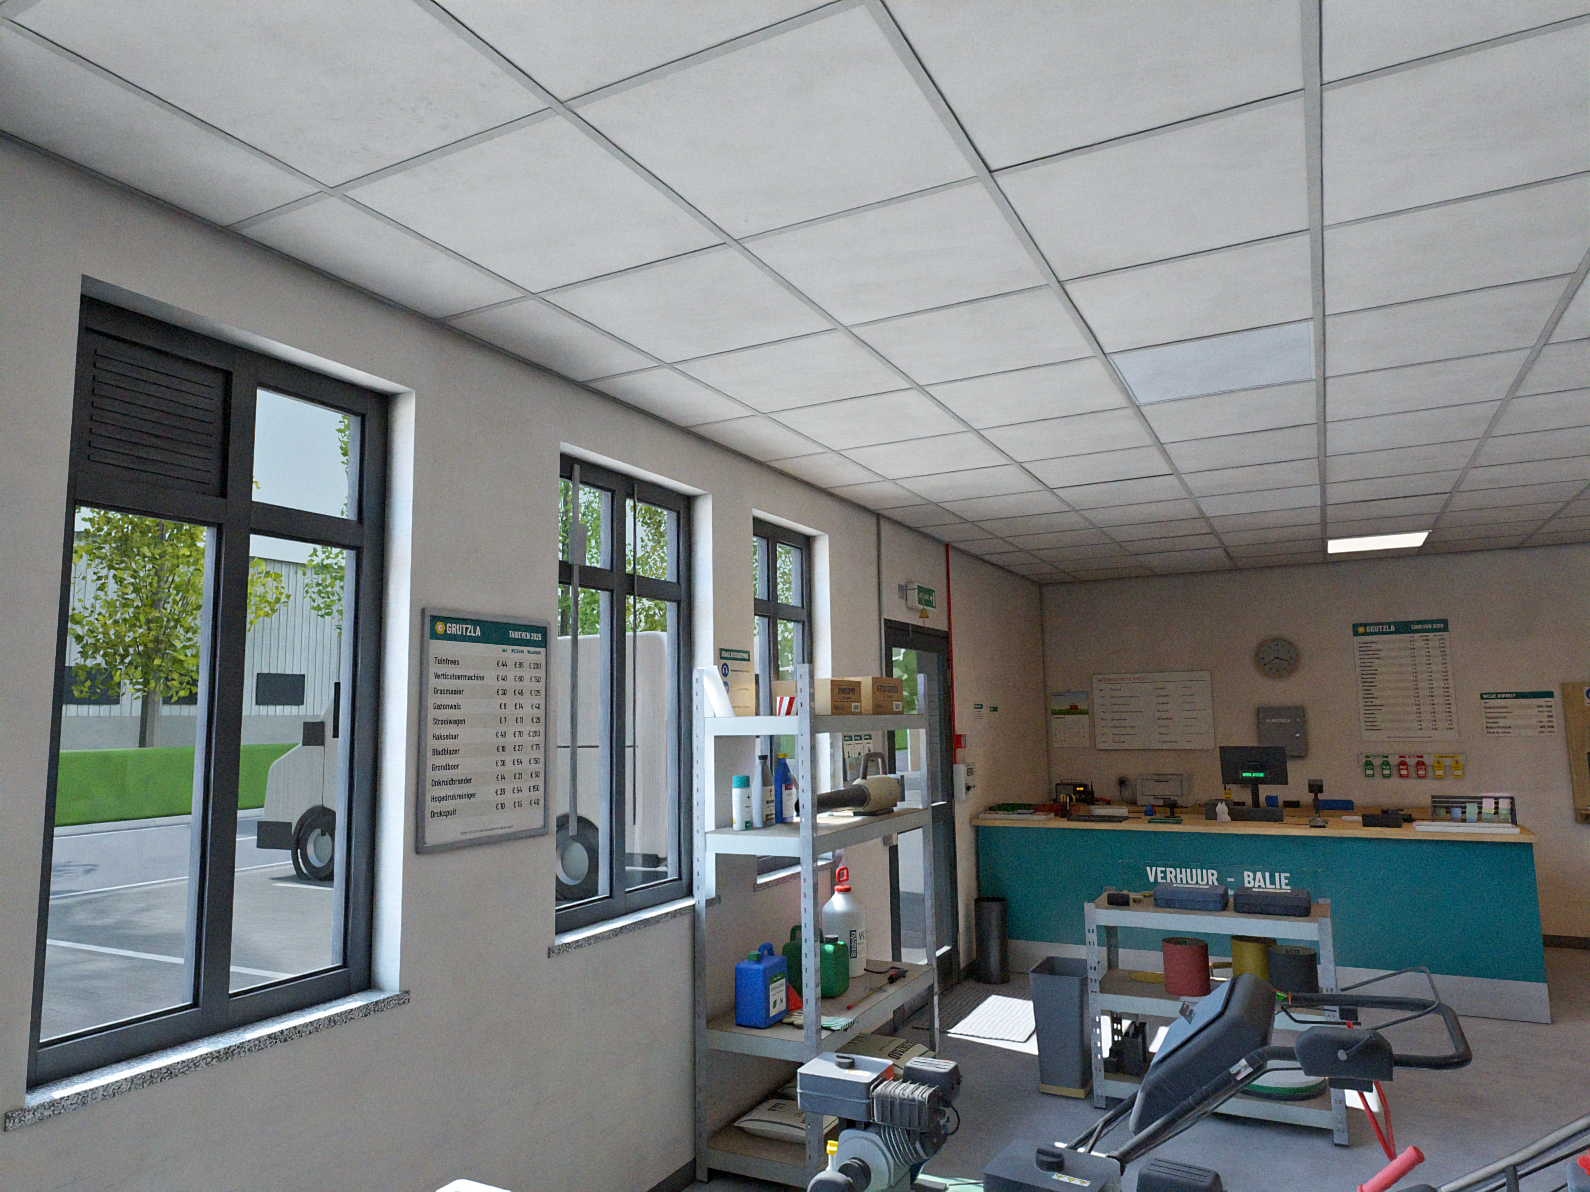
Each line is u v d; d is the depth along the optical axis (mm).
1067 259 2477
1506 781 7029
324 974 2472
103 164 1985
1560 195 2209
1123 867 6186
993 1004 5697
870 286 2601
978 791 6764
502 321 2796
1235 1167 3622
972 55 1706
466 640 2807
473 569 2859
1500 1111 4077
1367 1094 4283
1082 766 8337
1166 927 4133
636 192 2127
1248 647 7857
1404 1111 4095
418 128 1879
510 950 2881
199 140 1910
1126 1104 2661
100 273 2022
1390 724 7372
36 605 1879
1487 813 5629
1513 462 4637
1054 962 4696
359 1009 2422
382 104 1800
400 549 2685
